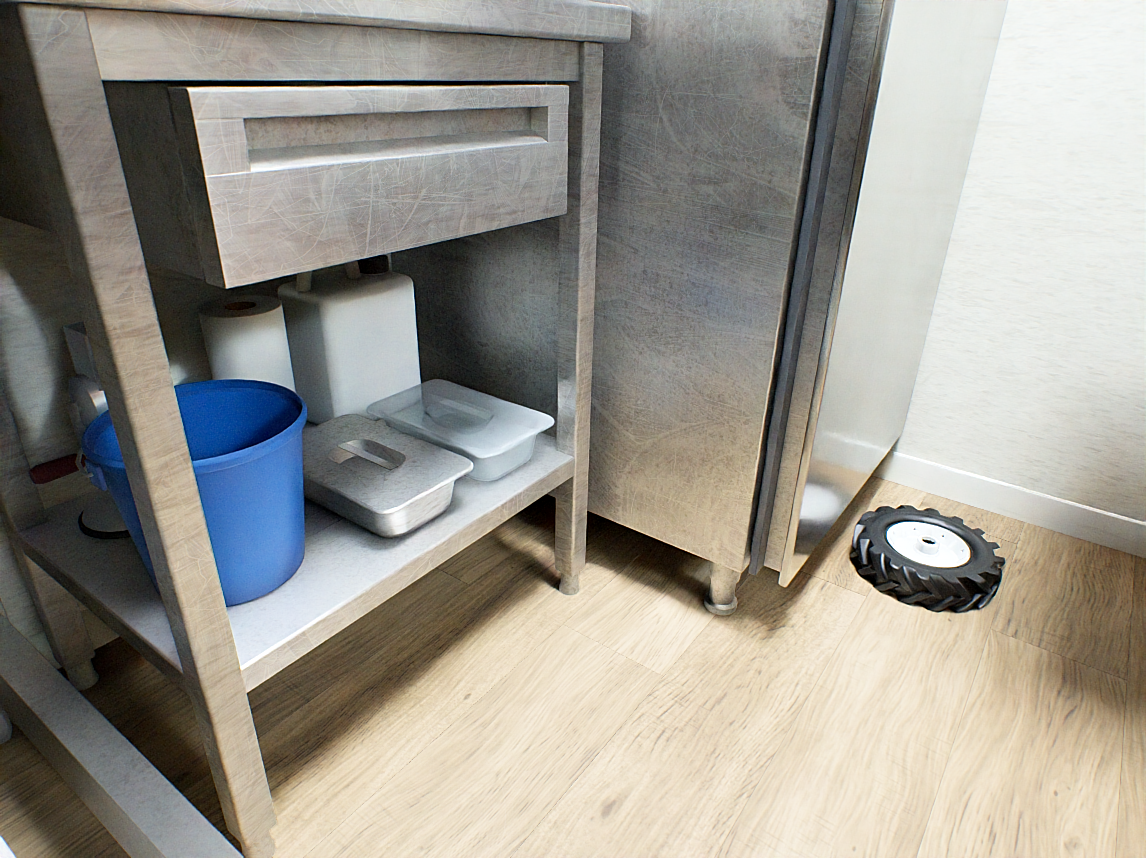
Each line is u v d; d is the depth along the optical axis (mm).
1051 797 951
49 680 775
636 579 1336
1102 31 1210
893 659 1169
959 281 1462
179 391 886
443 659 1146
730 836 892
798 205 911
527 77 849
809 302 974
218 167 571
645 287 1074
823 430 1032
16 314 948
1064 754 1012
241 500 765
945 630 1233
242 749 770
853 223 877
